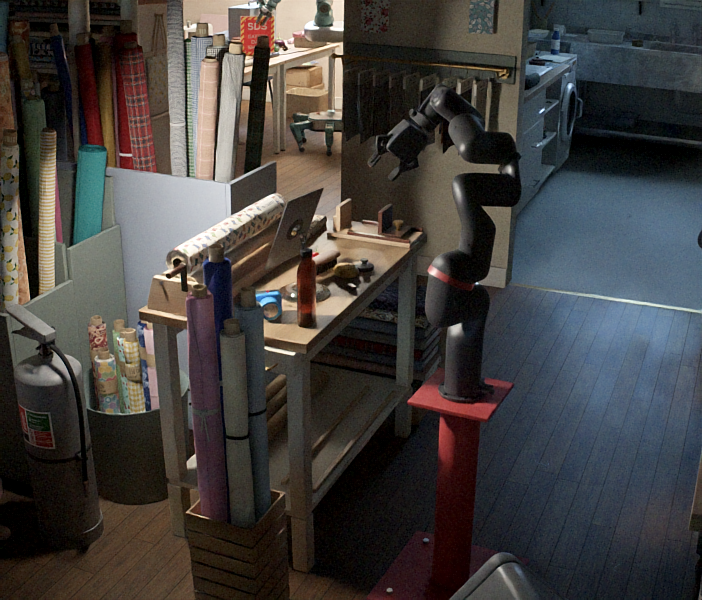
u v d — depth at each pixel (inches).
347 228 131.29
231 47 119.57
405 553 113.04
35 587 102.32
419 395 99.57
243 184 127.43
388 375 143.49
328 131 286.15
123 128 133.98
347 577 108.87
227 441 89.76
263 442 93.23
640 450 138.18
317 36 280.89
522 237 227.36
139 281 133.66
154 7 194.97
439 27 185.31
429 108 105.63
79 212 125.25
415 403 98.06
